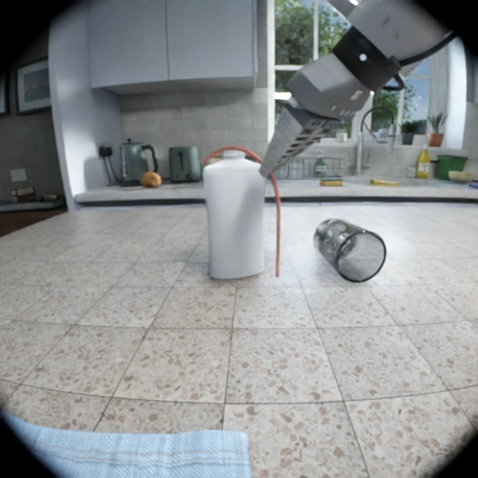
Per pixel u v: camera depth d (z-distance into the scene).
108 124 1.453
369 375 0.211
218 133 1.644
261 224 0.380
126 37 1.166
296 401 0.191
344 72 0.198
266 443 0.160
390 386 0.198
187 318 0.296
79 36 1.085
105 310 0.311
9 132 1.620
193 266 0.434
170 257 0.474
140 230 0.650
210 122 1.622
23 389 0.190
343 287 0.357
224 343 0.255
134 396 0.195
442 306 0.301
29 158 1.688
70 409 0.178
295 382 0.208
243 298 0.335
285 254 0.478
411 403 0.180
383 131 1.703
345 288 0.355
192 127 1.632
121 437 0.158
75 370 0.217
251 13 1.137
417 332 0.259
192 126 1.630
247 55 1.204
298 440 0.161
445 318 0.278
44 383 0.200
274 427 0.171
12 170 1.706
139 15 1.131
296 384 0.206
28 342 0.248
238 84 1.458
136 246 0.535
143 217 0.788
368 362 0.225
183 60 1.211
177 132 1.641
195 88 1.517
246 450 0.152
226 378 0.214
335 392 0.197
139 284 0.376
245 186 0.346
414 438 0.153
